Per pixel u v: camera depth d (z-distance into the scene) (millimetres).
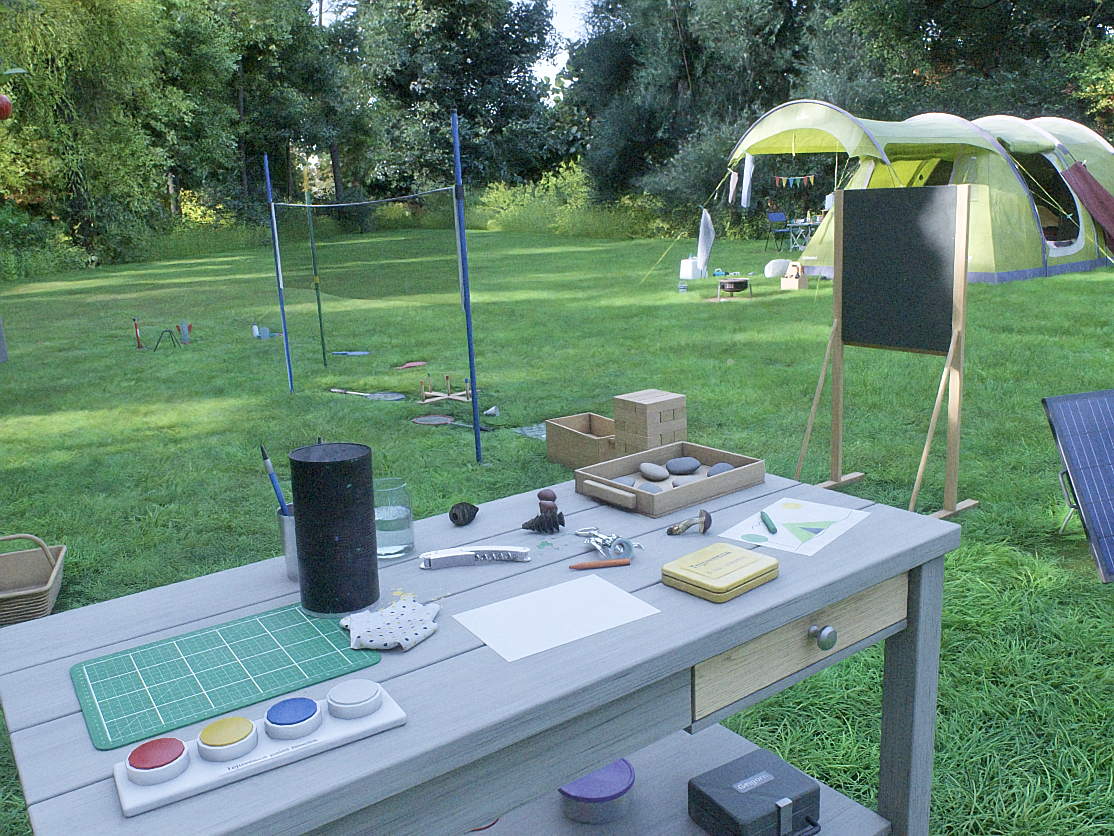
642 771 1641
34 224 24425
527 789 995
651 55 27493
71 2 26650
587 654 1030
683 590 1177
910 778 1427
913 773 1426
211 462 4698
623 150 27856
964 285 3201
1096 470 2896
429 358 7364
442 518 1505
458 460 4316
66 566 3377
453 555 1296
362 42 49280
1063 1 18327
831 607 1259
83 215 27836
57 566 3026
